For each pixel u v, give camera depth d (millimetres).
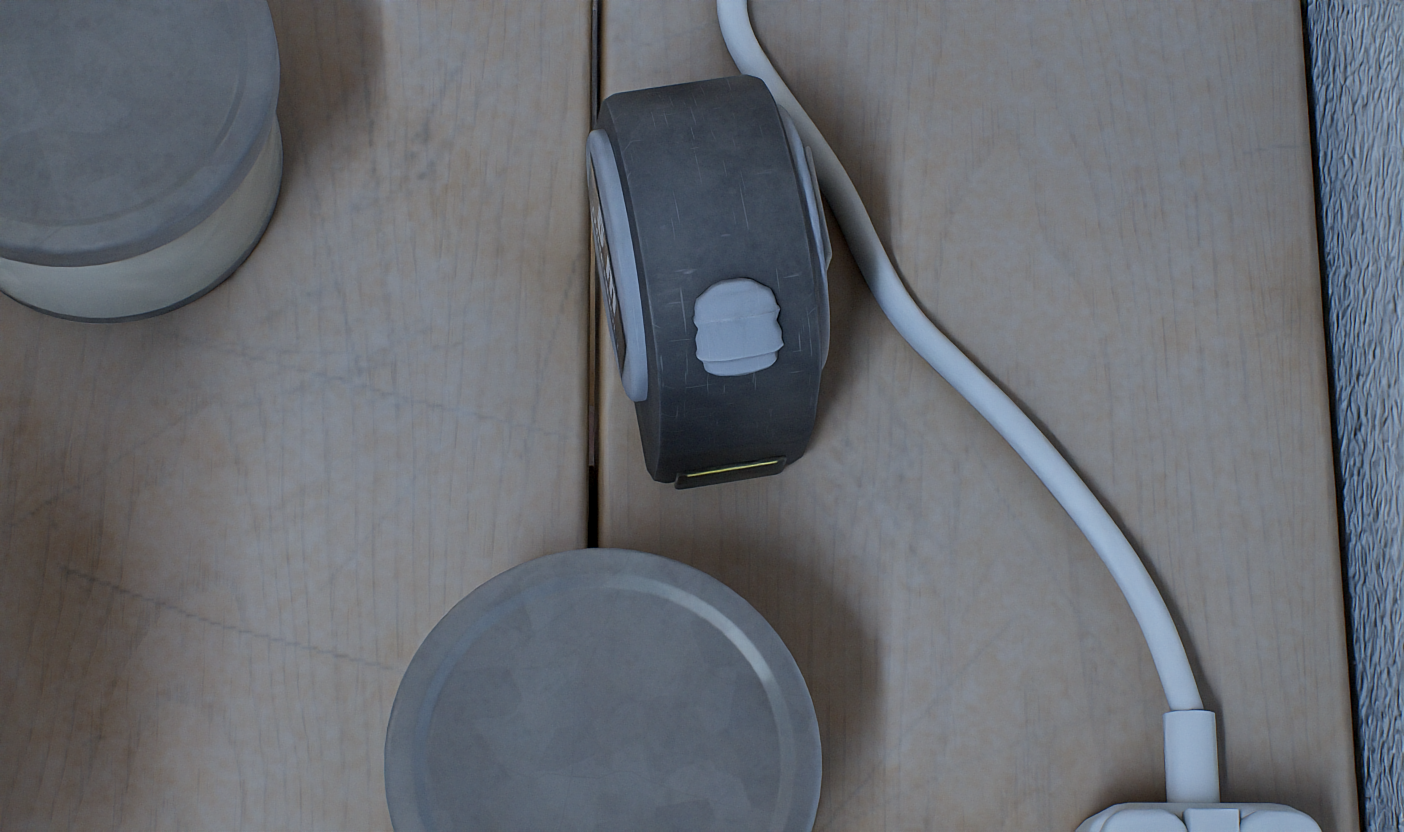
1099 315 546
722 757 461
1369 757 542
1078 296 547
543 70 553
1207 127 559
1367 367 547
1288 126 560
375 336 535
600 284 543
